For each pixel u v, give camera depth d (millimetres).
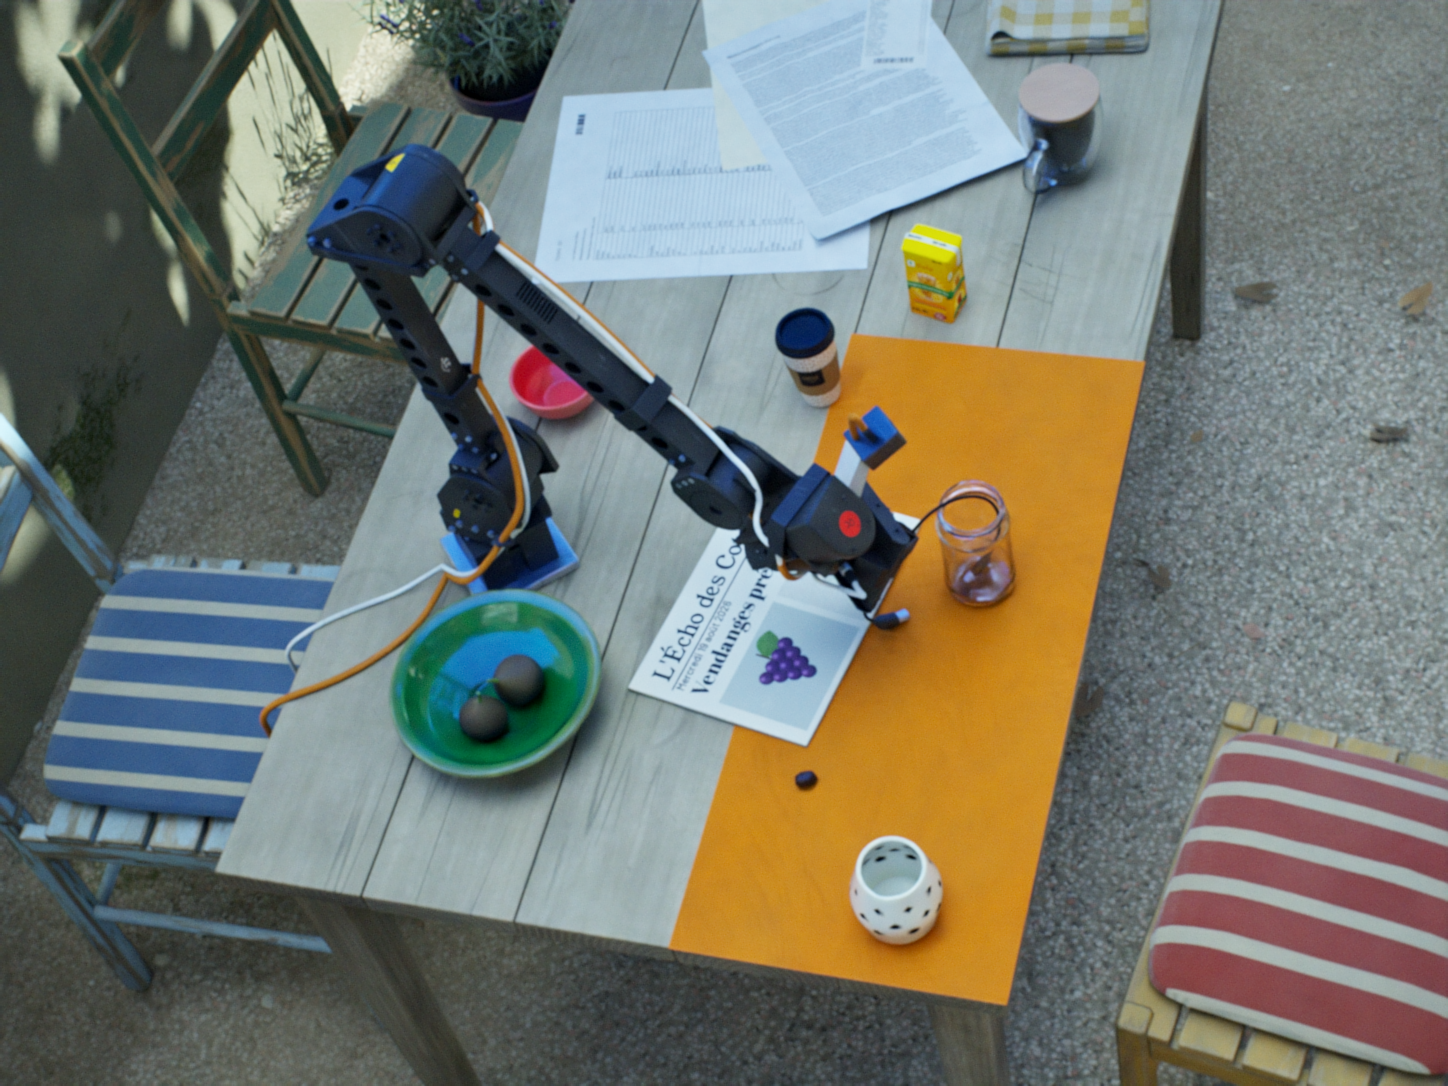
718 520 2336
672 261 2876
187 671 2949
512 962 3227
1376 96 3866
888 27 3044
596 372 2259
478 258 2206
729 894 2388
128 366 3689
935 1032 2465
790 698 2498
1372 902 2544
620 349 2263
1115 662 3348
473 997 3207
